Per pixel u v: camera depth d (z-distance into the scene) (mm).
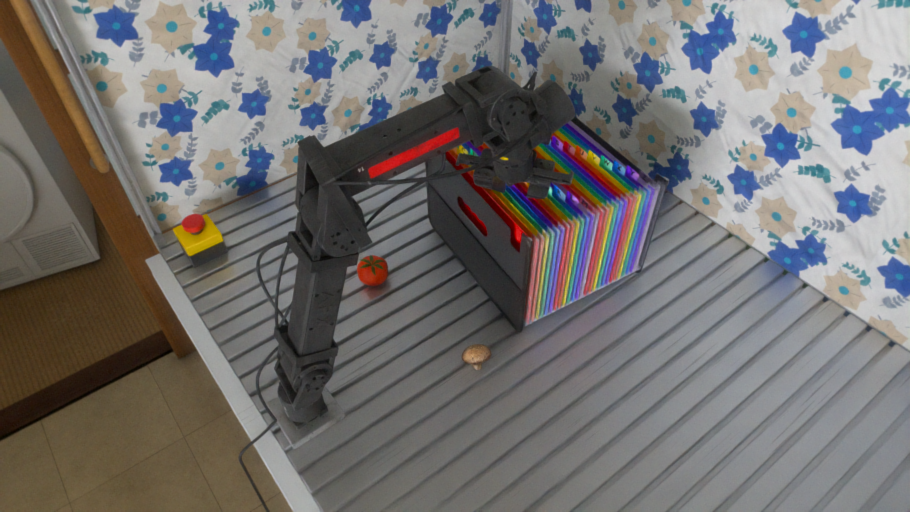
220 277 1218
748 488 935
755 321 1140
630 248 1127
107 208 1670
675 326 1143
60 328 2238
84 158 1559
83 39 1010
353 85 1382
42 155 2136
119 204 1684
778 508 914
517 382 1063
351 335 1128
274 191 1384
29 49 1355
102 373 2112
